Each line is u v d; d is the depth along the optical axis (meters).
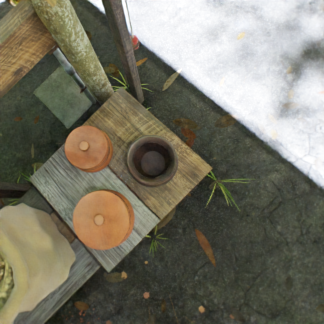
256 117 1.369
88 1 1.697
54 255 0.876
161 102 1.476
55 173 1.045
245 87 1.410
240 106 1.395
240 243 1.266
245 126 1.370
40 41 0.815
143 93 1.505
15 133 1.600
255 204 1.288
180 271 1.288
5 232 0.751
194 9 1.553
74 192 1.016
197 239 1.303
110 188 0.994
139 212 0.958
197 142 1.397
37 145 1.558
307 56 1.385
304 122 1.323
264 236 1.254
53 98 1.596
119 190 0.986
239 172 1.331
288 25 1.436
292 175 1.285
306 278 1.191
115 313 1.302
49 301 1.046
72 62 0.906
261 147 1.336
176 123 1.436
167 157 0.960
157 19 1.583
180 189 0.948
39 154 1.544
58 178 1.038
